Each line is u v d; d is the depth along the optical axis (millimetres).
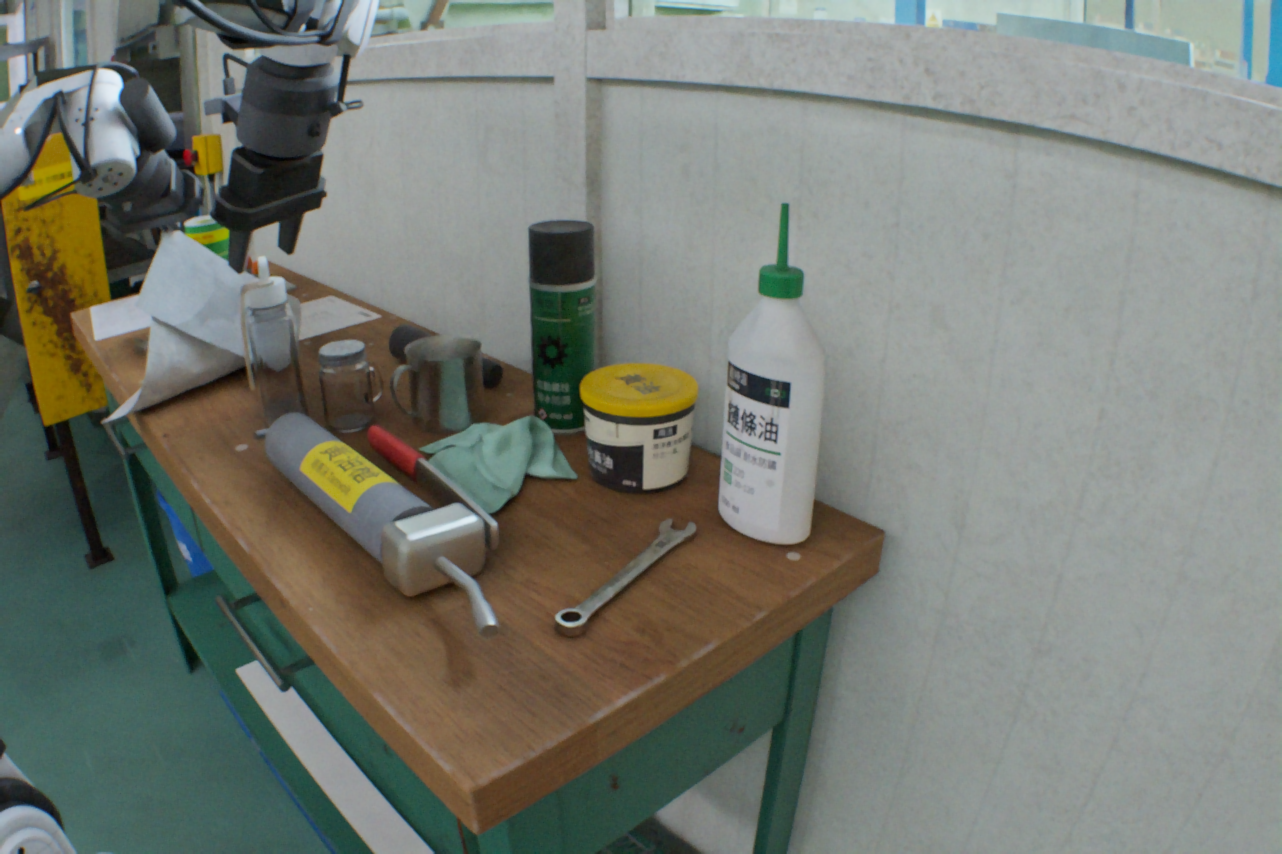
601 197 935
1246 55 6909
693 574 672
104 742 1475
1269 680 527
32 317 1660
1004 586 705
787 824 894
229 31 375
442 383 869
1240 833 563
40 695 1569
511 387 1005
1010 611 707
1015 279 619
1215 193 477
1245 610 535
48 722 1499
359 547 700
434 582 633
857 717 882
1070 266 581
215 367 1002
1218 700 566
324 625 605
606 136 900
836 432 799
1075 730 681
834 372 780
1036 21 5465
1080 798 691
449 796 499
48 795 1320
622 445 761
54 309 1695
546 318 842
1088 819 688
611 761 621
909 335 709
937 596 763
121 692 1615
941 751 807
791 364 638
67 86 669
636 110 856
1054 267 591
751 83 718
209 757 1480
